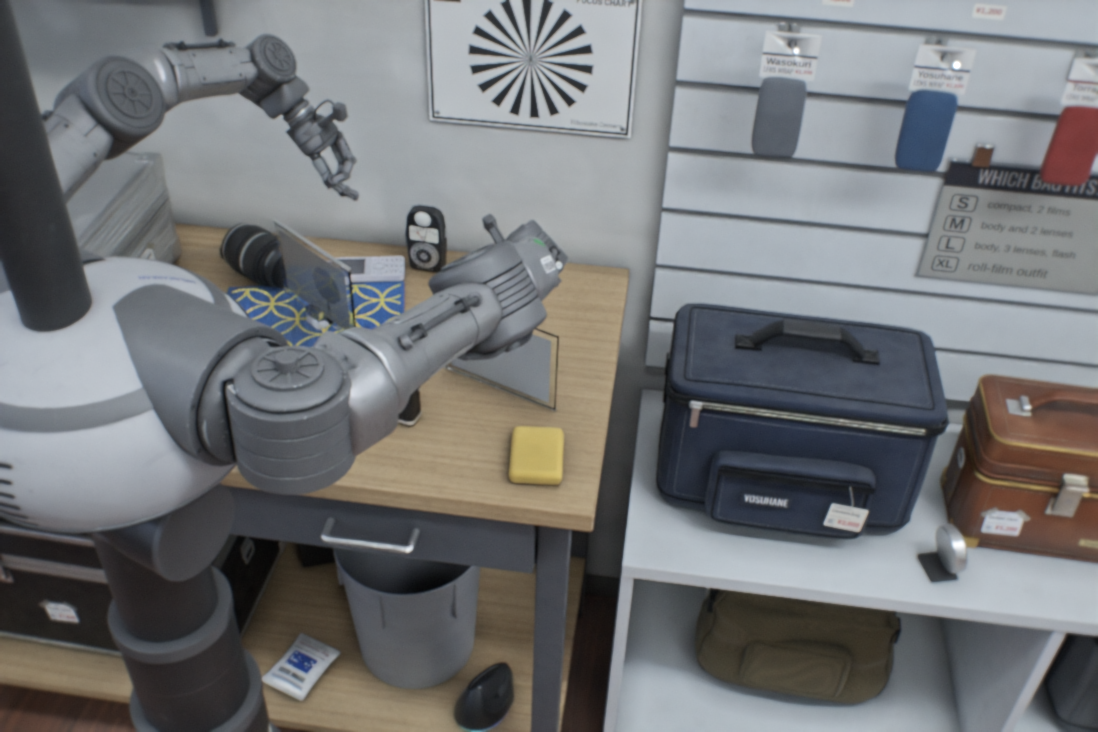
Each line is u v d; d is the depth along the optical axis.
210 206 1.723
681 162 1.530
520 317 0.915
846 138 1.472
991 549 1.554
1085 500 1.466
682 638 1.963
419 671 1.744
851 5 1.359
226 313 0.787
